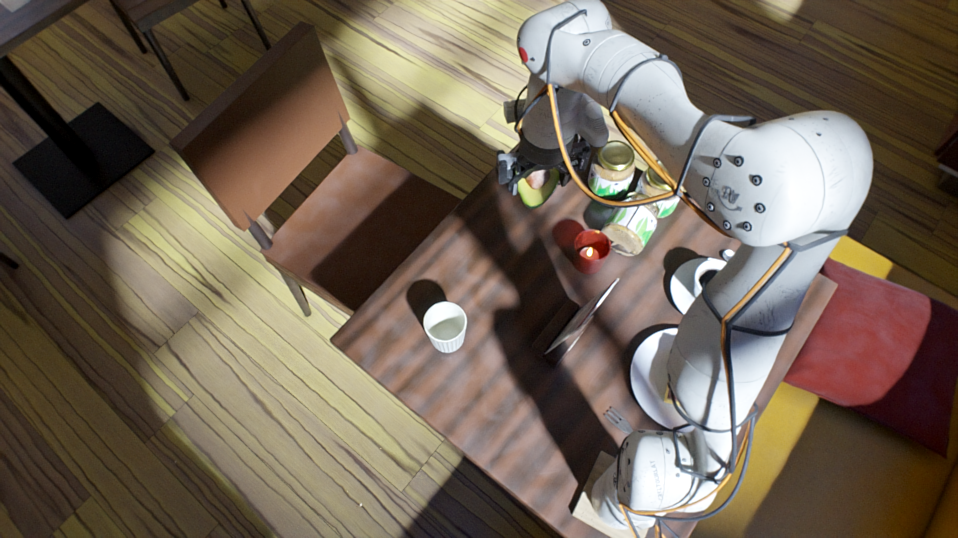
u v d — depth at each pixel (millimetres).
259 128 1389
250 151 1396
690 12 2605
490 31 2586
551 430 1066
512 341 1146
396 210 1630
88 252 2137
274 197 1529
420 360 1134
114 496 1748
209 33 2639
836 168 429
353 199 1651
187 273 2085
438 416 1084
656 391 1086
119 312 2023
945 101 2337
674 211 1268
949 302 1456
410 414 1835
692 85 2411
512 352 1136
